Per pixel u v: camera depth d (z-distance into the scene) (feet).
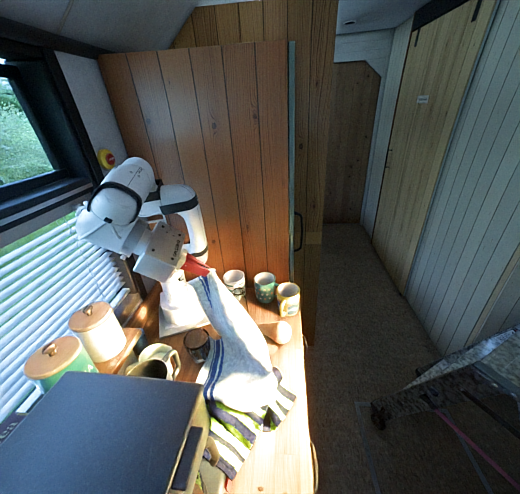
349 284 7.757
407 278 6.829
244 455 1.795
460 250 4.852
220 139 2.548
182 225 3.096
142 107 2.456
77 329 1.834
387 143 8.275
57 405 1.204
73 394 1.242
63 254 2.038
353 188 10.497
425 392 3.427
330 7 2.927
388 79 8.171
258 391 2.020
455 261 4.998
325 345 5.918
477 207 4.420
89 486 0.949
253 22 3.047
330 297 7.310
